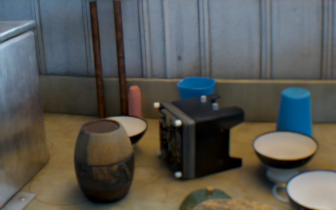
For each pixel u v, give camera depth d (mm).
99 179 609
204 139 654
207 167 665
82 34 971
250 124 831
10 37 678
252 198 585
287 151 650
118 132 618
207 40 861
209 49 864
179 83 824
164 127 715
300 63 797
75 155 635
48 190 683
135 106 859
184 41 884
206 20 853
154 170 710
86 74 988
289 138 658
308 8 771
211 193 528
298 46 793
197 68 885
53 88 1003
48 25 999
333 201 503
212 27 855
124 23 928
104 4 936
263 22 808
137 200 628
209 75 874
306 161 576
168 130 699
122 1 919
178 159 668
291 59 803
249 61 839
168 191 641
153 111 919
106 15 940
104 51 959
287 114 693
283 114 702
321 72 781
